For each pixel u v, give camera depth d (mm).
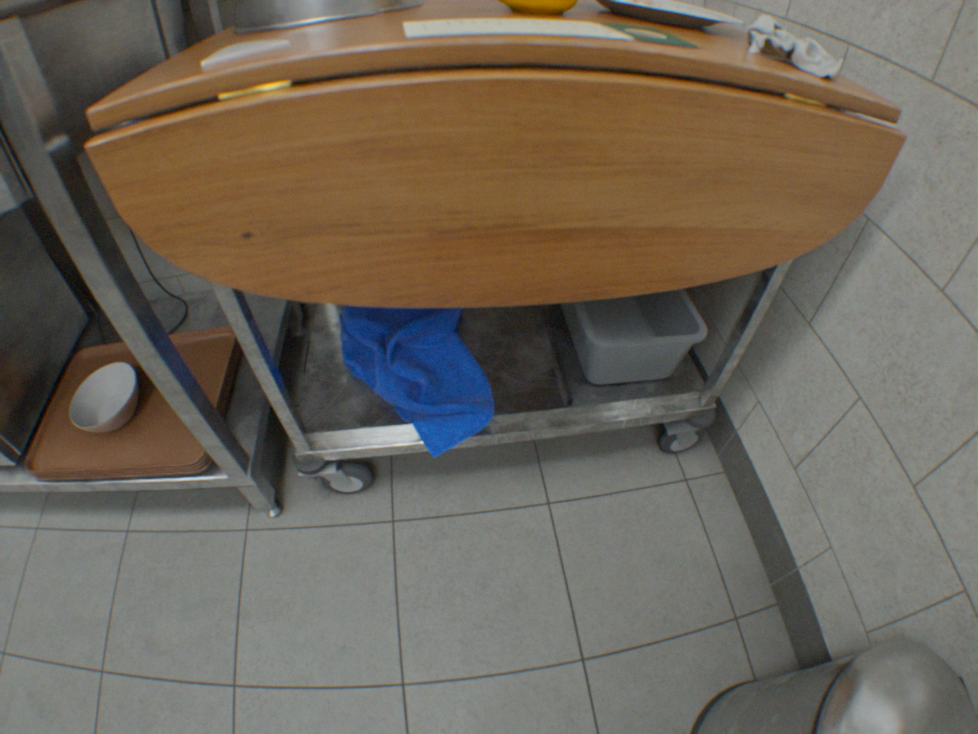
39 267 755
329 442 754
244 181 330
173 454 692
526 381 847
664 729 595
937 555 393
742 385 834
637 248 442
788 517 704
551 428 782
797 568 670
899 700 296
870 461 519
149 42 454
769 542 753
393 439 762
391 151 336
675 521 843
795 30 510
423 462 928
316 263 404
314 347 897
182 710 577
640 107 329
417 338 867
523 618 728
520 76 304
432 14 415
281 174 333
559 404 814
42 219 798
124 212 321
